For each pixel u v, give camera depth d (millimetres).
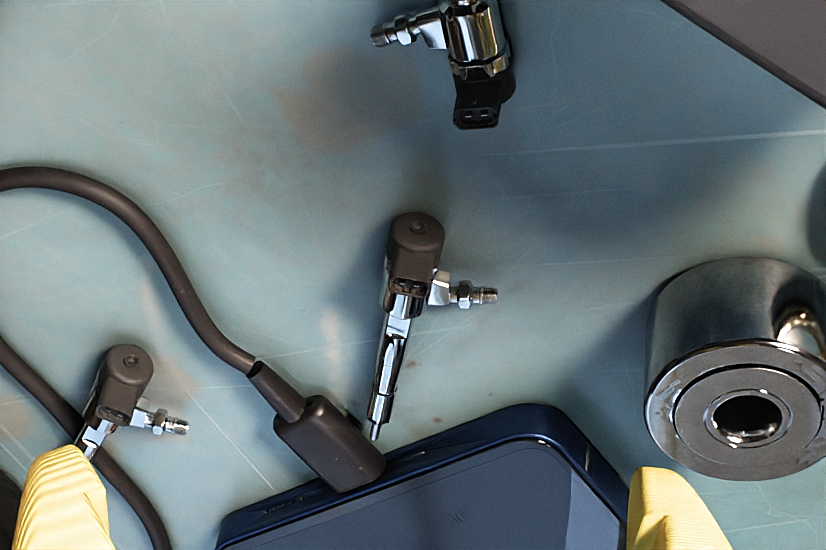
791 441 261
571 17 237
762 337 249
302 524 309
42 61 253
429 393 293
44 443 315
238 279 280
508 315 278
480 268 272
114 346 289
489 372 288
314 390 296
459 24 230
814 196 254
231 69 250
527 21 239
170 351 294
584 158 254
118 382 286
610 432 295
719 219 259
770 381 253
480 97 234
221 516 324
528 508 298
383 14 241
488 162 257
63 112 260
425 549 309
